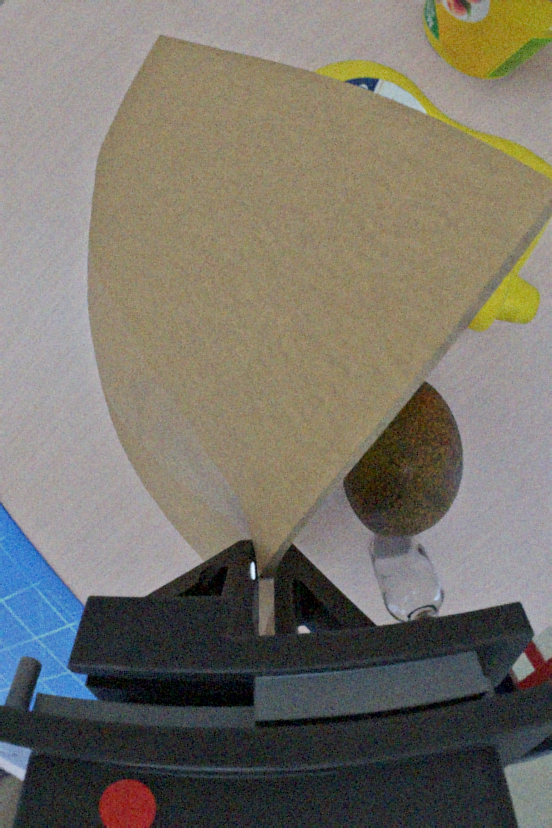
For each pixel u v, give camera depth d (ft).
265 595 0.553
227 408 0.351
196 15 0.703
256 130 0.338
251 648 0.228
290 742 0.180
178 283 0.419
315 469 0.274
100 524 1.023
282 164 0.310
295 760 0.172
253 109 0.344
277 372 0.301
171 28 0.711
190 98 0.431
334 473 0.263
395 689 0.205
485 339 0.889
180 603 0.258
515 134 0.763
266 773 0.173
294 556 0.387
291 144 0.305
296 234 0.294
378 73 0.581
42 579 1.068
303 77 0.300
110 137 0.609
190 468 0.507
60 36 0.705
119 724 0.190
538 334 0.884
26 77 0.730
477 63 0.668
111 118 0.766
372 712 0.197
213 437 0.383
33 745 0.175
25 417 0.947
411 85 0.587
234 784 0.171
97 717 0.214
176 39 0.490
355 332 0.255
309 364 0.280
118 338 0.551
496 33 0.553
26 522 1.028
